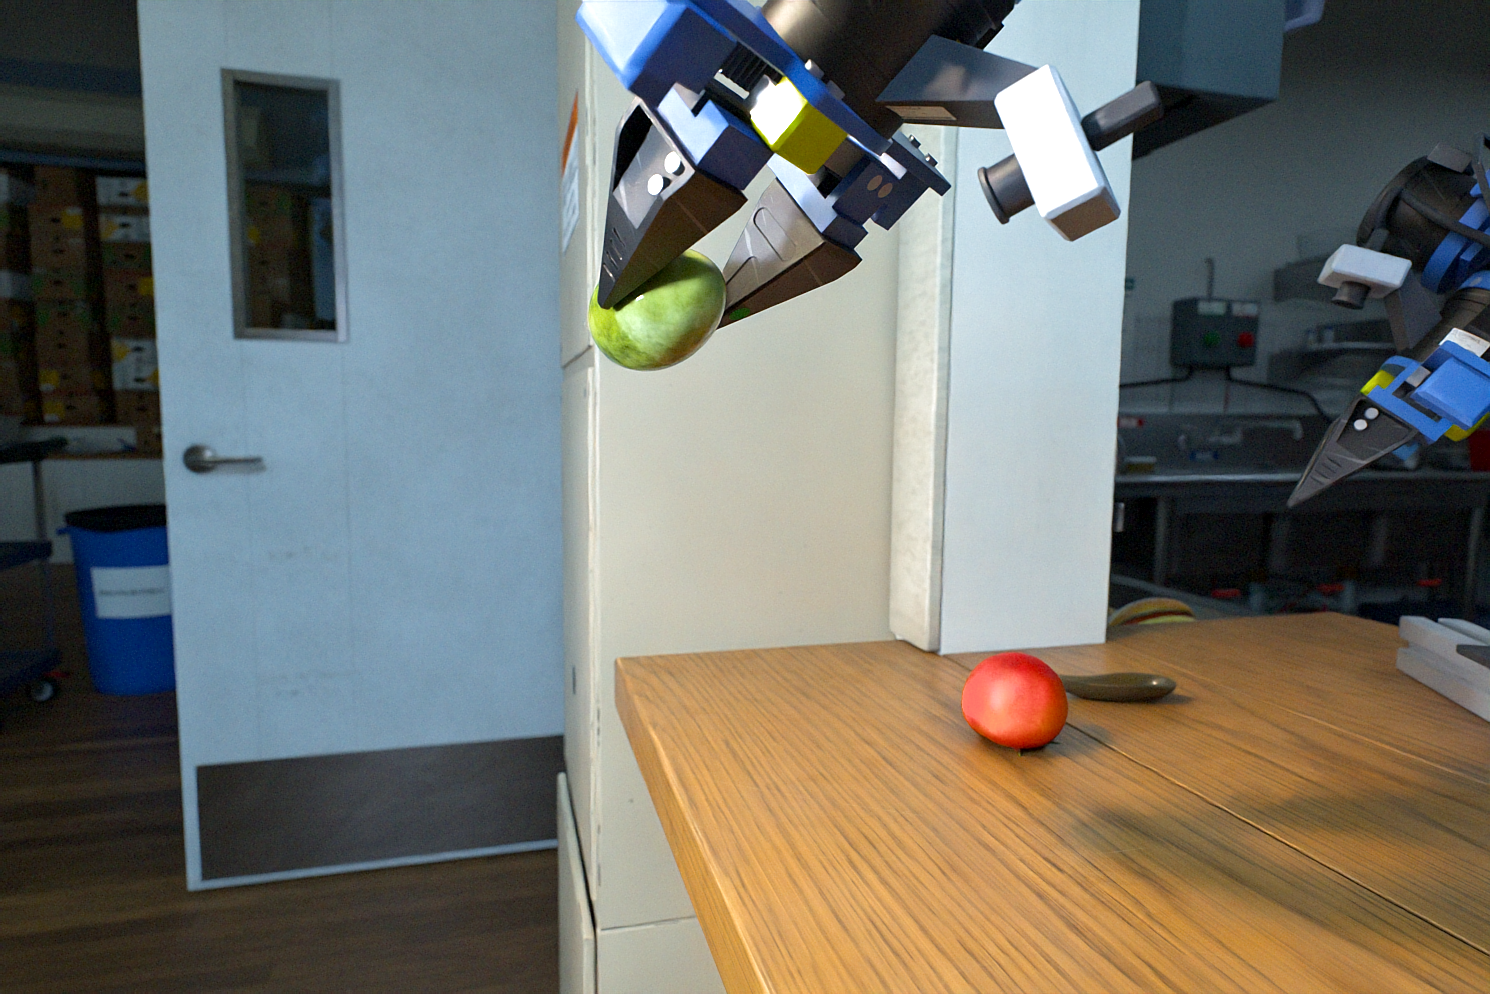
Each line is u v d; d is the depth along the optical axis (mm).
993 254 657
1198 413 3456
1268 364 3582
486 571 2048
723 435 697
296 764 1978
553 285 2025
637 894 716
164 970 1687
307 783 1988
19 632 4226
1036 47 649
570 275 824
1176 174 3380
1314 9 756
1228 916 322
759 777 441
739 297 311
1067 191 217
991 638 689
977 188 648
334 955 1737
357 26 1865
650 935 723
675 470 689
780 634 727
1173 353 3419
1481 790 435
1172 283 3424
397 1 1880
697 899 380
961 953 298
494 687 2080
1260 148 3471
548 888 1990
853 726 515
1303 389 3647
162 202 1802
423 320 1957
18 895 1942
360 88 1878
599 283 279
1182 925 316
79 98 6543
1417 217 499
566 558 943
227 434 1876
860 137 252
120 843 2179
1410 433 457
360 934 1808
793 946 301
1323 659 672
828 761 462
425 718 2045
